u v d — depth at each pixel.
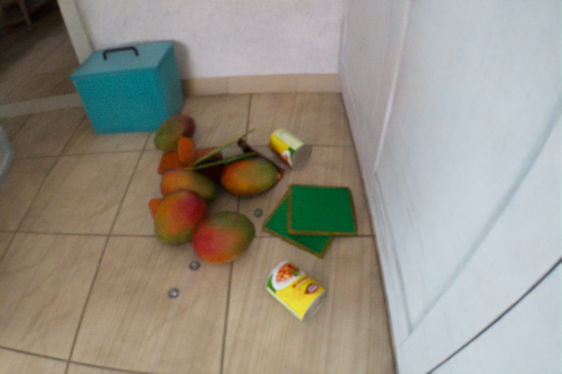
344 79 1.003
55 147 1.107
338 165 0.955
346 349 0.616
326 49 1.099
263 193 0.898
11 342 0.632
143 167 0.996
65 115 1.251
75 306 0.697
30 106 1.347
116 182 0.960
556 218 0.187
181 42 1.093
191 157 0.931
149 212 0.875
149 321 0.673
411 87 0.481
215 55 1.131
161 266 0.763
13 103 1.396
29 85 1.511
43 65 1.674
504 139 0.258
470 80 0.308
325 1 0.972
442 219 0.393
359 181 0.910
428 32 0.397
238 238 0.719
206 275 0.744
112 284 0.734
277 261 0.759
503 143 0.260
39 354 0.620
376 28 0.640
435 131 0.407
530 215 0.216
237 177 0.825
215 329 0.659
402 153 0.541
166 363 0.613
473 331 0.292
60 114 1.261
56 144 1.119
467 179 0.330
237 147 1.030
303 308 0.614
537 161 0.206
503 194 0.263
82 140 1.119
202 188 0.809
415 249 0.485
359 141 0.835
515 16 0.218
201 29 1.058
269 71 1.174
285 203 0.859
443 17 0.349
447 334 0.348
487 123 0.284
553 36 0.179
